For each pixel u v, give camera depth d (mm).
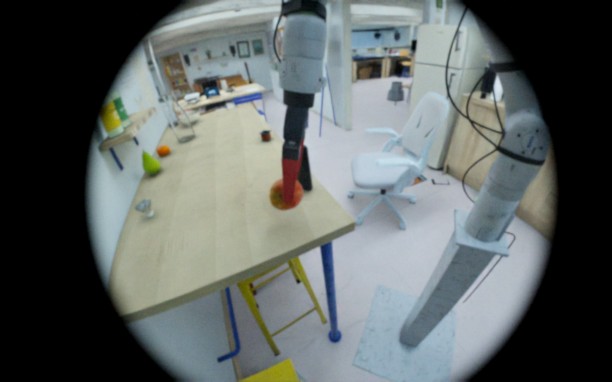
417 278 1391
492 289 1249
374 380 955
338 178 2424
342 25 2608
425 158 1413
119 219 569
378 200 1865
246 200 609
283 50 305
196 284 401
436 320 803
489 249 479
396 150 2856
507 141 360
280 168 740
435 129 1303
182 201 631
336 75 3202
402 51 6913
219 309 1183
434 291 694
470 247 498
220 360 841
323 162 2746
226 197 629
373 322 1185
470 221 512
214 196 638
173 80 5277
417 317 848
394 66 8015
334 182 2366
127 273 423
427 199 2018
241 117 1282
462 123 1882
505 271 1331
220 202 611
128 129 602
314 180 664
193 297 402
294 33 280
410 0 2839
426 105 1501
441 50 1764
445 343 1039
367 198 2101
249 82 6081
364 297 1325
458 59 1657
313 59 303
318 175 2507
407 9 3904
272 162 780
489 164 1768
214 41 5241
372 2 2657
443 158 2308
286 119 340
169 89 5358
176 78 5291
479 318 1121
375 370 984
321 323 1217
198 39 4847
